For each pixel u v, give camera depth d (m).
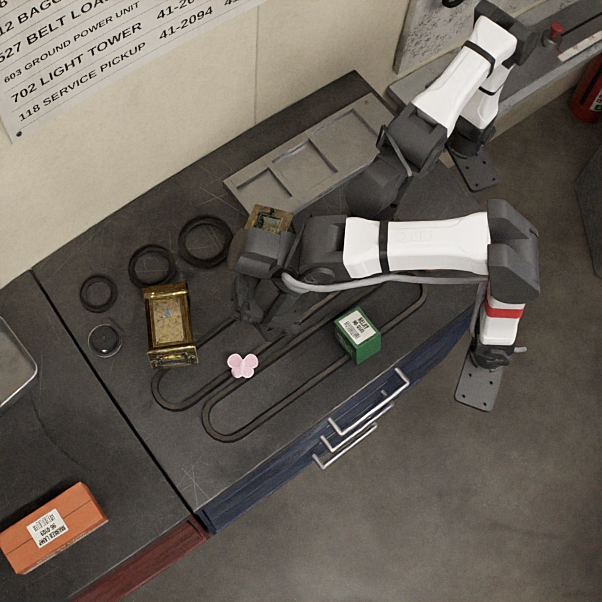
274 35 1.250
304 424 1.262
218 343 1.301
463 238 0.915
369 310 1.342
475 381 1.298
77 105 1.060
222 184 1.410
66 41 0.921
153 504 1.196
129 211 1.378
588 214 2.474
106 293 1.318
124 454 1.221
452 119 1.038
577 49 1.788
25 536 1.109
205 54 1.169
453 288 1.368
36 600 1.119
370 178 1.027
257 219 1.248
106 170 1.254
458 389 1.290
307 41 1.333
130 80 1.097
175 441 1.236
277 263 0.994
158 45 1.061
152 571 1.656
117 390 1.259
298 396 1.272
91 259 1.339
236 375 1.259
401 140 1.049
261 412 1.264
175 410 1.249
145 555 1.347
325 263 0.957
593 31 1.821
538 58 1.761
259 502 2.065
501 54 1.039
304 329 1.321
